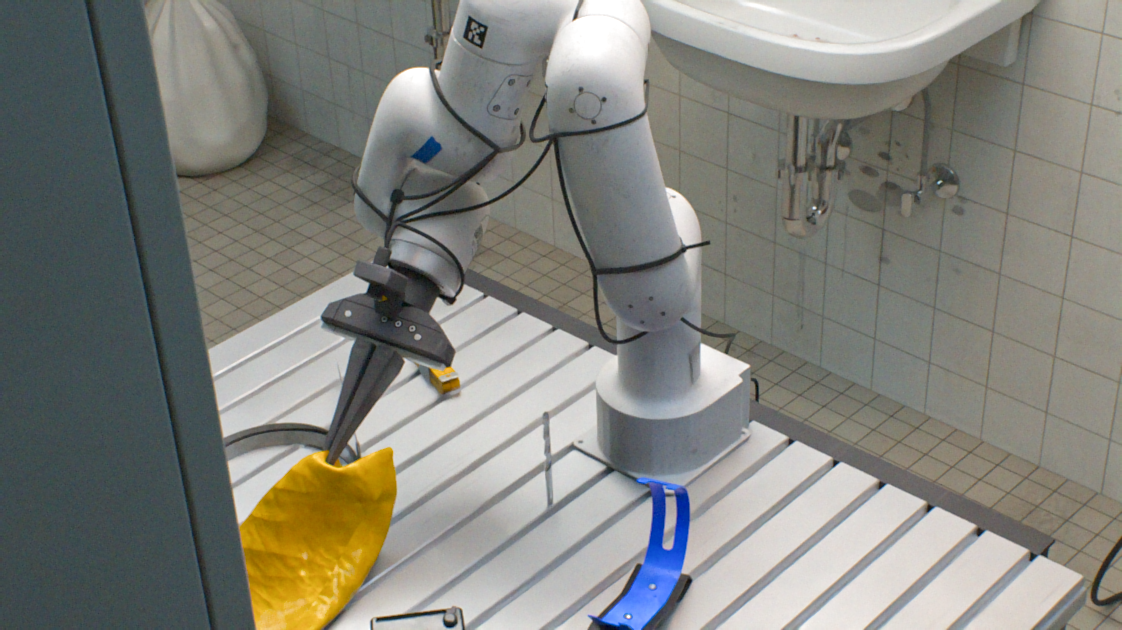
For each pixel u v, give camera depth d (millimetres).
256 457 1780
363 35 3673
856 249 2970
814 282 3071
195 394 1022
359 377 1610
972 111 2688
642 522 1675
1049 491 2845
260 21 3914
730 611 1581
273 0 3845
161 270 970
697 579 1606
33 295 915
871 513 1676
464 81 1540
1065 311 2728
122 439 994
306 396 1865
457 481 1752
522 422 1814
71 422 963
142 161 935
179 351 1001
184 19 3670
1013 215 2718
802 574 1607
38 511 970
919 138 2779
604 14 1483
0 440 934
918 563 1615
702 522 1672
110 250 940
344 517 1596
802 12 2650
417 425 1816
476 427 1809
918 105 2753
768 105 2422
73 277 929
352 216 3660
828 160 2680
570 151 1458
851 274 3003
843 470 1731
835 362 3120
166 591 1063
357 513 1596
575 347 1925
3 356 916
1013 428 2901
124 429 992
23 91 868
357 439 1799
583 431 1797
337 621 1577
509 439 1793
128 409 989
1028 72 2591
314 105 3909
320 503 1589
